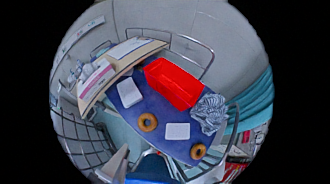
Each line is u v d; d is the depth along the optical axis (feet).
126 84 1.395
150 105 1.323
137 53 1.163
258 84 0.397
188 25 1.180
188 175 1.896
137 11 1.284
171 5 0.804
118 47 1.328
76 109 2.248
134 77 1.622
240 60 0.833
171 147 0.975
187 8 0.724
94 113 3.188
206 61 1.696
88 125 1.700
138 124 1.052
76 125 0.984
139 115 1.220
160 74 1.644
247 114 0.645
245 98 0.888
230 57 1.045
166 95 1.278
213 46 1.218
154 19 1.460
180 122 1.196
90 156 0.728
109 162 0.165
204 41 1.290
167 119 1.216
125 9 1.204
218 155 2.358
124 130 3.216
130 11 1.313
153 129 1.042
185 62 2.250
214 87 2.096
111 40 2.989
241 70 0.958
